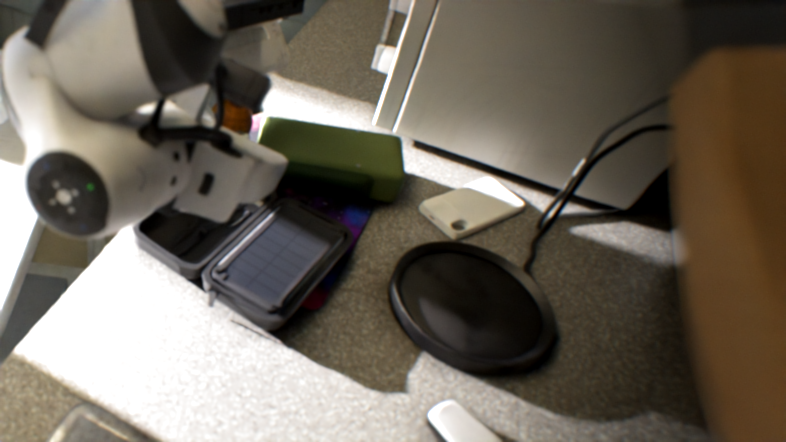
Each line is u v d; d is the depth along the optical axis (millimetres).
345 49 1147
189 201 559
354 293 721
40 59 453
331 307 705
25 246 900
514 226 809
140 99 456
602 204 846
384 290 725
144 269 740
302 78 1068
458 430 574
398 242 783
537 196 855
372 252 769
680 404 626
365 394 625
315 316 695
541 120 804
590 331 686
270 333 677
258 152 619
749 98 274
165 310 696
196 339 669
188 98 582
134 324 682
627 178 791
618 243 790
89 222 443
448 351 638
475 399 621
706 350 198
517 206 824
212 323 685
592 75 742
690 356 662
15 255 886
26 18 1922
